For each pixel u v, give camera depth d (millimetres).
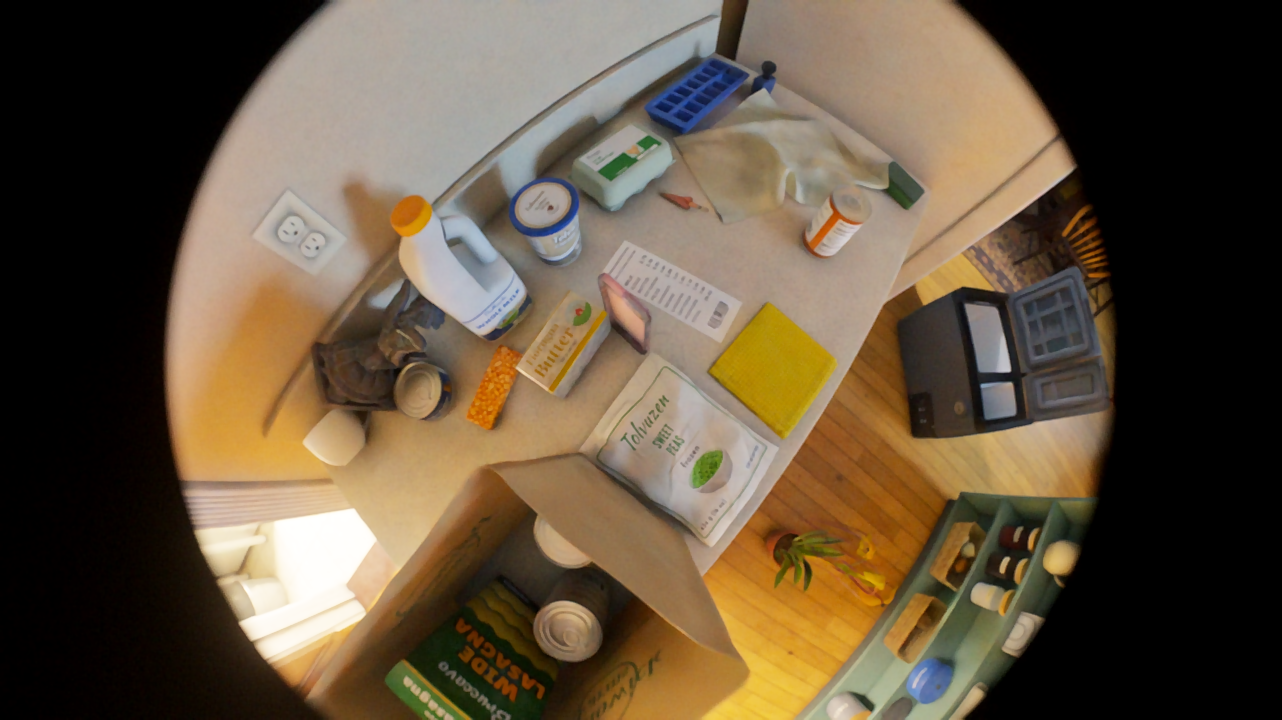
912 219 560
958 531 1089
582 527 194
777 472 457
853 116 613
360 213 353
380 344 388
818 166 569
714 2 548
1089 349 675
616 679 256
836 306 513
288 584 1142
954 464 1317
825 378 481
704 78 607
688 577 259
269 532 1202
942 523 1219
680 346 497
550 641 307
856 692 987
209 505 281
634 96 599
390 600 176
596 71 503
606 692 246
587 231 540
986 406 1175
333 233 330
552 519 172
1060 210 1353
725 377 482
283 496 443
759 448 437
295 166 239
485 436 466
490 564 425
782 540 1154
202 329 221
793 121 590
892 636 1009
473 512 217
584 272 523
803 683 1102
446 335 500
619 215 547
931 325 1219
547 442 466
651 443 432
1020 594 618
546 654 325
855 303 515
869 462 1331
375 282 421
